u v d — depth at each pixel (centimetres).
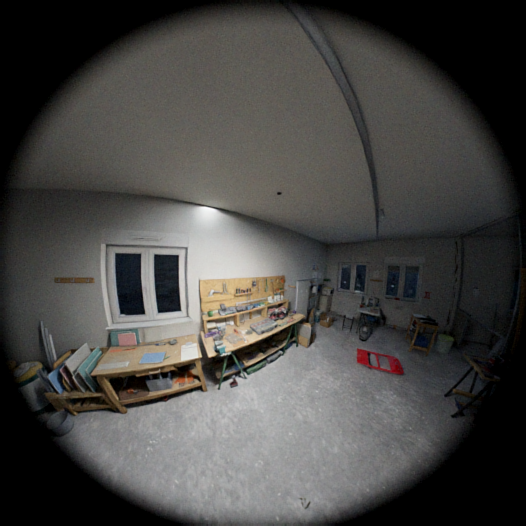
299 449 44.2
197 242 156.2
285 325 187.8
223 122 43.5
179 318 148.4
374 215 141.7
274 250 250.3
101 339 71.7
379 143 39.4
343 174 80.3
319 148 59.5
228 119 41.8
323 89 21.6
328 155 64.0
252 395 114.2
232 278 188.5
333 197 122.4
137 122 27.5
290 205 159.7
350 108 26.5
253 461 35.8
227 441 52.6
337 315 375.5
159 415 60.4
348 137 44.3
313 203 145.9
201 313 162.1
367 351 162.6
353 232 246.3
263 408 94.7
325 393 106.6
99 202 69.3
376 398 74.5
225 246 183.4
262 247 229.8
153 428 44.4
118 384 71.5
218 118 40.4
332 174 84.1
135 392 62.4
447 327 105.2
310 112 35.1
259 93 27.6
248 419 79.5
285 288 278.4
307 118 39.1
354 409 72.1
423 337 118.5
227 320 189.1
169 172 79.4
